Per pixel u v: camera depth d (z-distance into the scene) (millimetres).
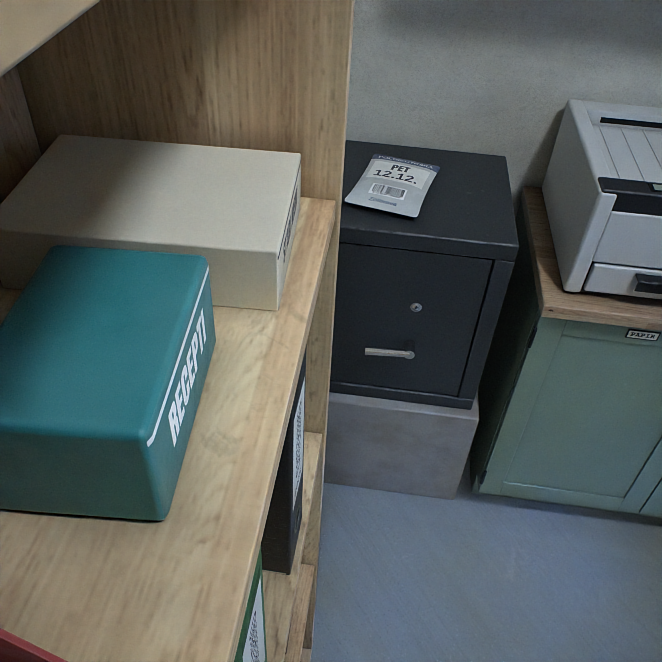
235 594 360
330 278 736
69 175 561
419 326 1467
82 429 334
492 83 1475
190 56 586
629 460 1602
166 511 385
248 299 528
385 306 1440
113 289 414
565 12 1359
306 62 577
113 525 387
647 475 1622
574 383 1451
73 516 390
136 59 594
